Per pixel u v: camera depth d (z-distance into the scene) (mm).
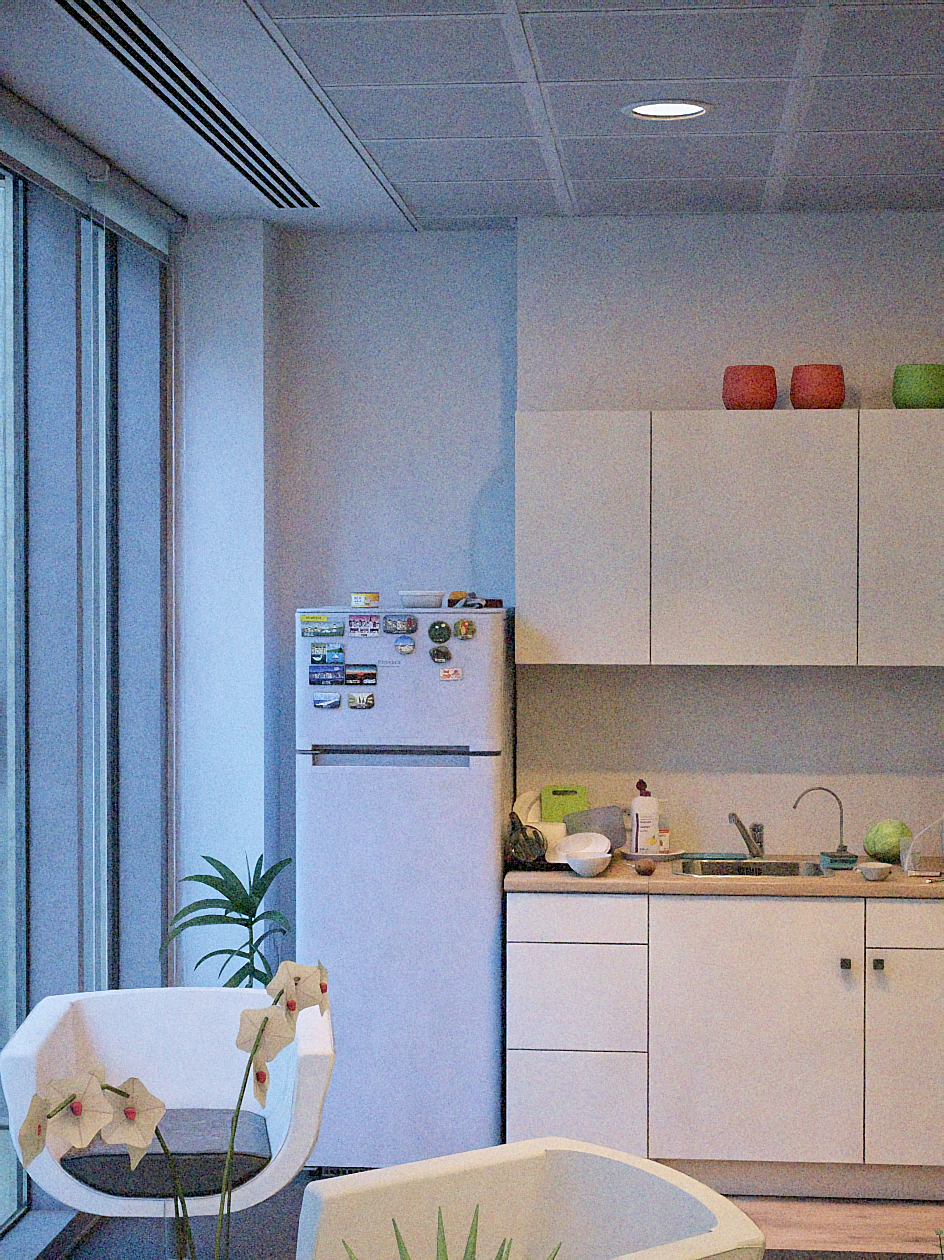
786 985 6071
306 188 6180
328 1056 5059
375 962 6287
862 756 6640
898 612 6313
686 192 6261
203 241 6747
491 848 6252
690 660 6372
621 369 6678
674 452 6361
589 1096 6129
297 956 6325
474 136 5465
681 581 6369
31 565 5751
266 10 4245
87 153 5517
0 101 4830
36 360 5736
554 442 6393
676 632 6374
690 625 6369
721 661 6364
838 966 6056
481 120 5271
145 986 6707
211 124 5379
